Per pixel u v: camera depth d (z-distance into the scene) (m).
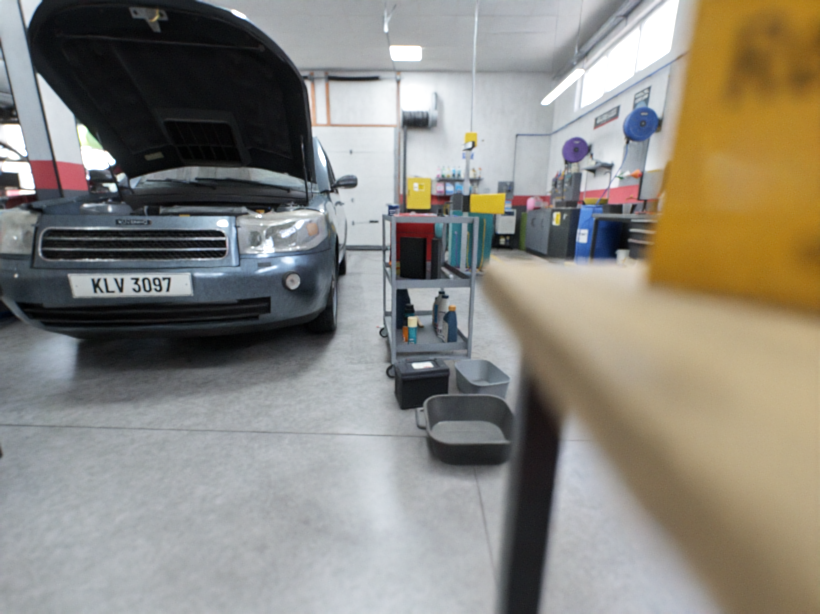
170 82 2.298
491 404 1.651
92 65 2.162
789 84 0.211
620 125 5.654
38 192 3.336
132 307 1.842
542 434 0.422
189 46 2.126
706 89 0.243
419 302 3.805
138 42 2.088
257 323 2.041
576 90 7.351
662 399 0.118
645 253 3.885
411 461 1.399
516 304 0.277
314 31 6.656
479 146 8.863
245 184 3.040
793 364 0.147
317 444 1.492
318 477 1.309
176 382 2.003
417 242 2.139
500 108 8.641
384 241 2.580
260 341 2.634
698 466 0.093
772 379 0.134
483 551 1.033
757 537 0.076
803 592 0.067
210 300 1.857
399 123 8.763
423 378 1.741
